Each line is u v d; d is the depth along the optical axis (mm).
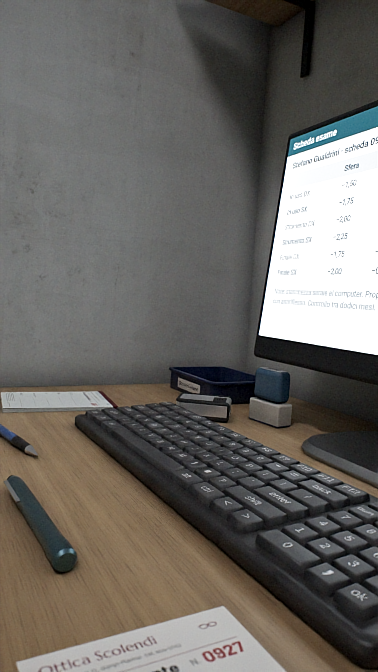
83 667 220
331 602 256
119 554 316
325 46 827
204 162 929
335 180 606
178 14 878
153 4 856
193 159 918
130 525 356
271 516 336
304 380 859
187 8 884
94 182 842
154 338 920
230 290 982
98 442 529
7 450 500
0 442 524
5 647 229
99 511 376
